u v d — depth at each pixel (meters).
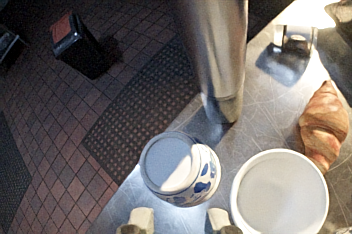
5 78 1.990
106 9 1.608
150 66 1.346
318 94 0.199
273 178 0.216
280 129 0.230
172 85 1.283
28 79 1.776
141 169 0.183
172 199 0.188
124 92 1.374
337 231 0.171
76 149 1.421
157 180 0.180
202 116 0.254
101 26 1.571
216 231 0.101
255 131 0.236
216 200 0.238
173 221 0.247
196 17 0.086
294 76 0.231
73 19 0.995
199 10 0.081
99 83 1.450
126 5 1.541
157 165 0.182
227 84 0.156
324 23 0.226
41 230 1.438
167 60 1.319
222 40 0.104
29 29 2.060
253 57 0.247
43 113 1.592
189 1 0.076
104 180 1.329
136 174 0.266
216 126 0.248
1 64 2.143
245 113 0.242
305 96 0.225
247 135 0.238
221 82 0.152
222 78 0.146
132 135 1.312
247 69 0.247
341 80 0.214
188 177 0.172
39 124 1.586
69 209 1.377
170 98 1.273
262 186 0.221
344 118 0.176
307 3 0.235
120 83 1.396
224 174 0.240
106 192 1.311
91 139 1.393
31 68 1.799
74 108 1.483
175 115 1.250
